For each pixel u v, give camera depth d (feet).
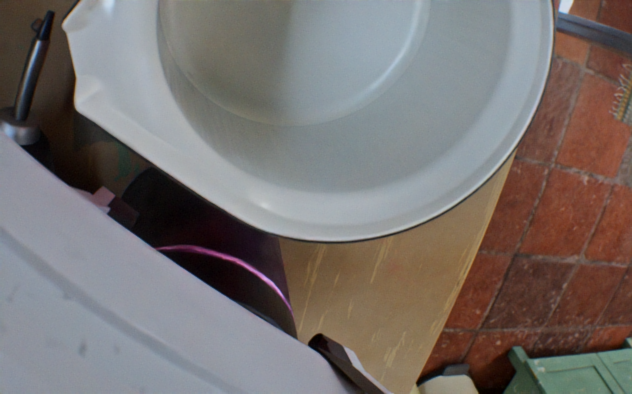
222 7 0.570
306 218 0.367
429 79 0.524
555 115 4.023
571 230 4.661
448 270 0.818
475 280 4.701
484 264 4.628
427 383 5.125
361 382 0.341
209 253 0.462
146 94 0.307
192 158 0.334
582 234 4.720
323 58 0.621
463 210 0.768
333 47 0.616
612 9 3.626
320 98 0.645
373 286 0.805
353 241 0.358
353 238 0.358
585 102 4.014
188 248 0.458
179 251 0.455
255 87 0.624
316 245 0.751
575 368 4.926
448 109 0.436
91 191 0.652
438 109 0.456
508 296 4.897
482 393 5.629
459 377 5.138
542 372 4.767
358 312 0.825
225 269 0.449
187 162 0.328
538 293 4.975
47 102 0.583
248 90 0.624
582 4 3.577
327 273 0.778
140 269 0.282
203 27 0.577
